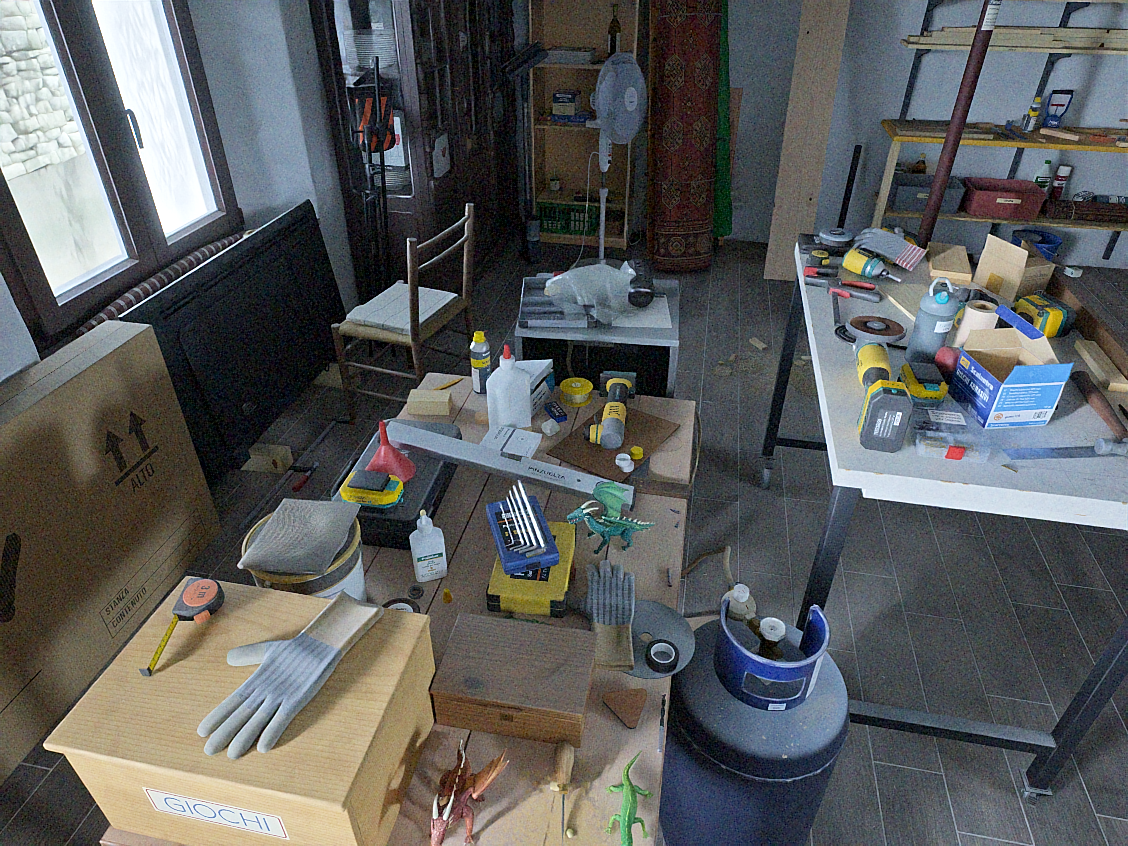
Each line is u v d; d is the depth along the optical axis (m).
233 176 3.136
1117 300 4.313
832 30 4.069
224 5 2.822
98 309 2.510
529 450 1.725
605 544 1.526
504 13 4.350
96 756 0.915
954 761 1.916
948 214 4.358
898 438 1.390
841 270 2.175
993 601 2.373
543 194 4.989
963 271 2.082
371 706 0.974
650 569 1.500
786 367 2.568
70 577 1.985
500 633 1.244
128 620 2.221
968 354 1.552
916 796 1.838
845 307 1.963
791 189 4.350
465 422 1.941
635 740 1.185
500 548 1.440
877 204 4.379
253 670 1.020
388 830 1.047
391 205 3.533
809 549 2.567
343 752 0.919
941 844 1.742
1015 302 1.858
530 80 4.456
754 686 1.384
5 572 1.787
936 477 1.356
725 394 3.416
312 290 3.217
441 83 3.708
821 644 1.371
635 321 2.093
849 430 1.482
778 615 2.319
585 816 1.082
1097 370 1.666
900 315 1.924
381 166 3.269
